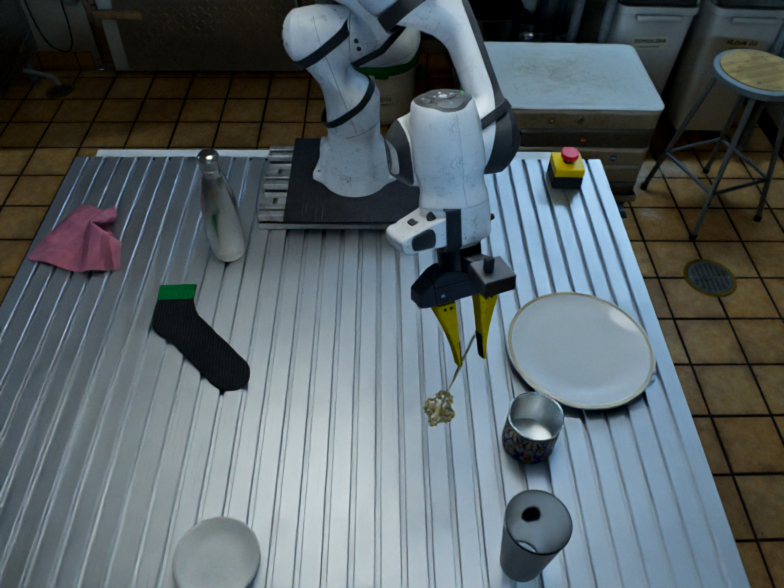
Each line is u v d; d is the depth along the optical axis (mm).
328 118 1344
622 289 1335
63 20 3223
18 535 980
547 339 1236
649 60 2701
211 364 1190
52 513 1004
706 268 2521
